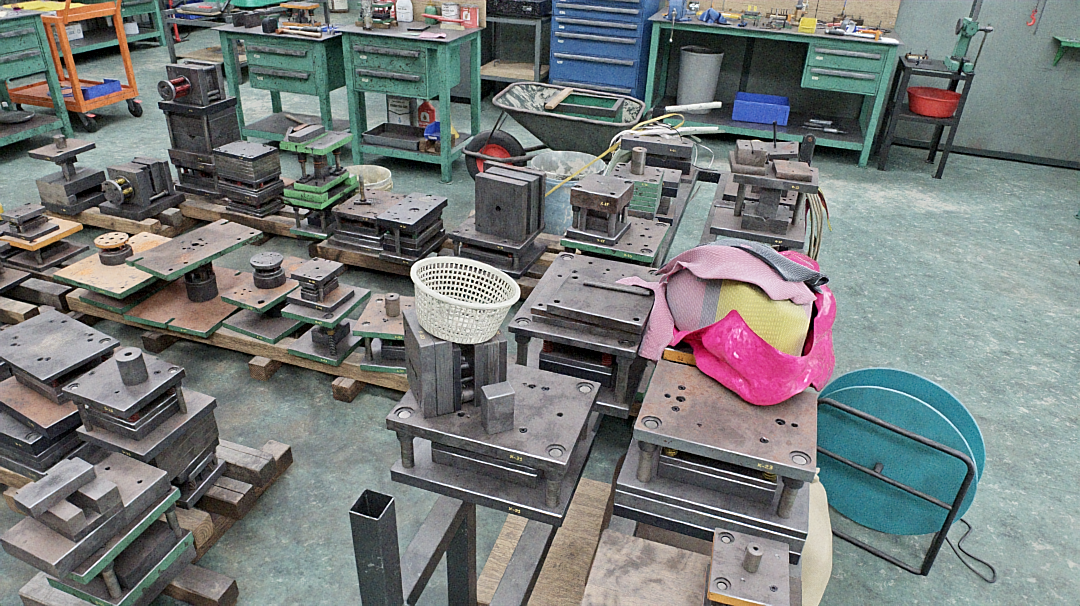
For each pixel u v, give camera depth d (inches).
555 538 74.72
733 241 56.37
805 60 196.13
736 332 50.39
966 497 73.59
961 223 167.32
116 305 107.46
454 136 177.93
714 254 53.90
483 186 120.47
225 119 144.47
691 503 50.17
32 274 117.68
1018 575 78.36
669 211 101.60
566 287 63.50
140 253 103.39
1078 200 185.12
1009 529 84.28
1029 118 204.95
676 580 46.86
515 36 240.60
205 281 108.20
